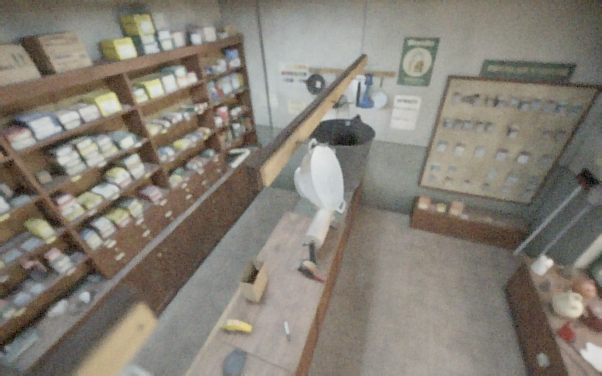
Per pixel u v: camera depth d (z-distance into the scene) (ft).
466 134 9.707
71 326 5.937
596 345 6.189
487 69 8.379
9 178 5.284
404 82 9.540
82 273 7.040
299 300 6.205
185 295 9.518
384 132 10.897
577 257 7.909
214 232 10.983
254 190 13.710
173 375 7.406
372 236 11.743
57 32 5.460
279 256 7.307
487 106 8.951
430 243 11.315
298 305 6.101
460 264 10.370
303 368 6.418
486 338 8.046
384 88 9.915
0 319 5.010
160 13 7.095
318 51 9.999
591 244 7.475
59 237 6.363
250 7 9.954
